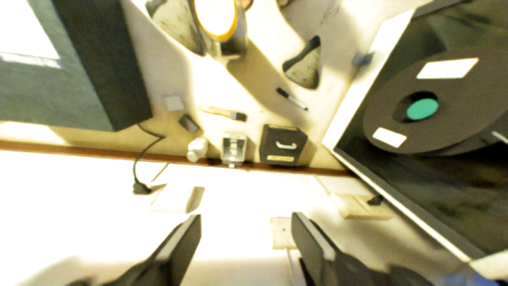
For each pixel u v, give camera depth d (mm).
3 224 254
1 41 202
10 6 183
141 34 315
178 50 336
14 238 238
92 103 260
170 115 430
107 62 265
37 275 204
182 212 319
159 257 54
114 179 387
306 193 458
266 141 410
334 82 400
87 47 230
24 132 435
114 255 238
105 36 257
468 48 159
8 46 206
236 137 447
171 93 393
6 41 203
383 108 248
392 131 230
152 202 311
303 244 75
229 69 366
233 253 268
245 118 450
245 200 392
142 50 332
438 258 324
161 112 423
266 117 452
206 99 408
